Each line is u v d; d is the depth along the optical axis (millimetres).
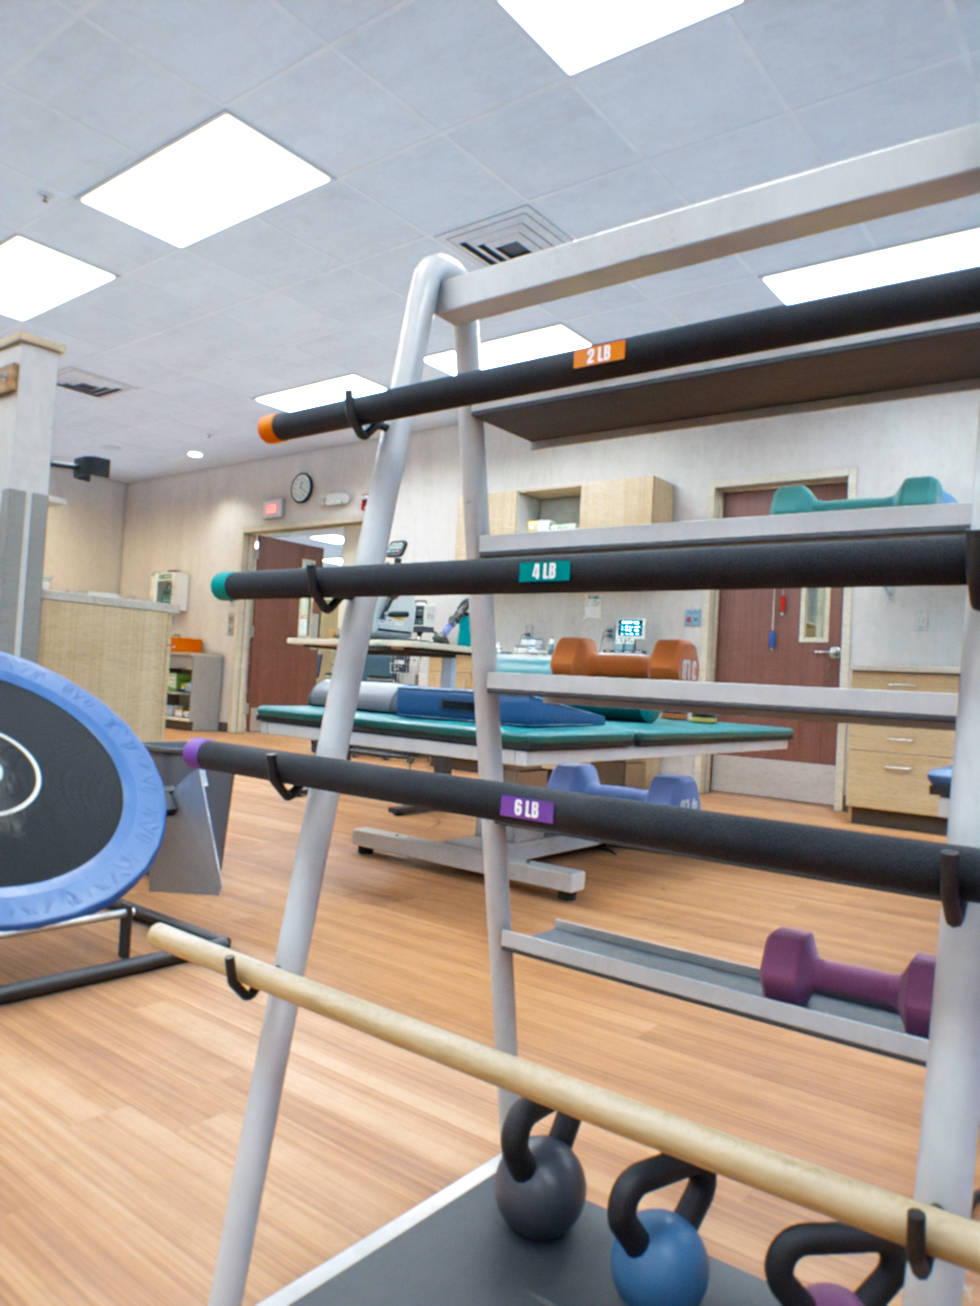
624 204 4051
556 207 4112
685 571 659
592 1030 1761
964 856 508
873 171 735
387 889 2848
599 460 6815
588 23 2924
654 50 3044
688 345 707
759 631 6088
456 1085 1485
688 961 1120
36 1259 977
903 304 609
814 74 3109
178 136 3697
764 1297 921
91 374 6859
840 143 3494
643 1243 867
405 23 2982
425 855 3184
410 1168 1220
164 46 3149
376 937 2313
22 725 2178
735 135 3490
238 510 9558
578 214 4162
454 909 2646
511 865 2953
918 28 2853
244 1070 1492
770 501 6091
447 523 7722
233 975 833
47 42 3146
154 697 3215
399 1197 1148
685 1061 1633
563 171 3816
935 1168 518
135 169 3951
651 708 1106
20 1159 1175
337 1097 1416
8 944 2065
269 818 4087
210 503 9881
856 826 4914
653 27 2924
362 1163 1225
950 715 786
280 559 9800
